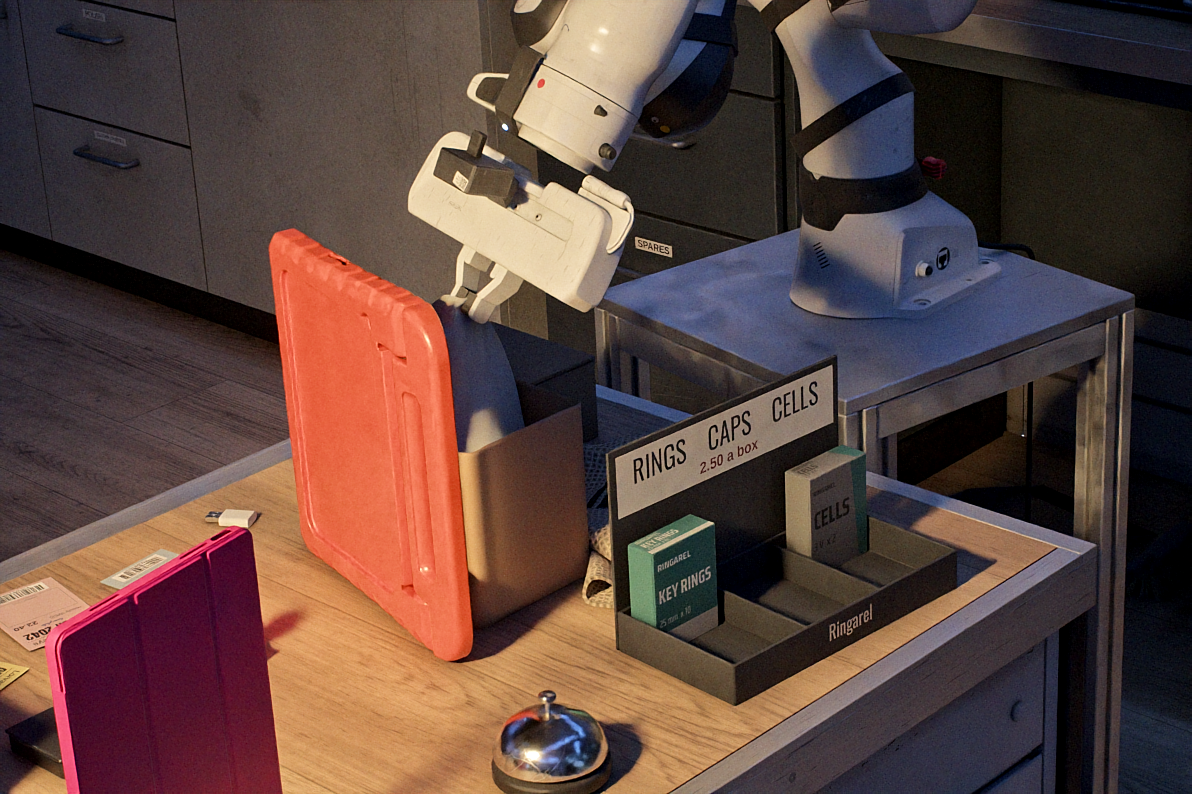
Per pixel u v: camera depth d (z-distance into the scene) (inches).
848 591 76.76
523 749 67.56
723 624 76.30
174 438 172.57
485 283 164.39
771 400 77.22
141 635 58.84
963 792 80.52
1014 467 161.40
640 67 73.95
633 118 74.58
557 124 73.57
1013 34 126.95
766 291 101.61
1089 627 104.47
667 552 73.64
